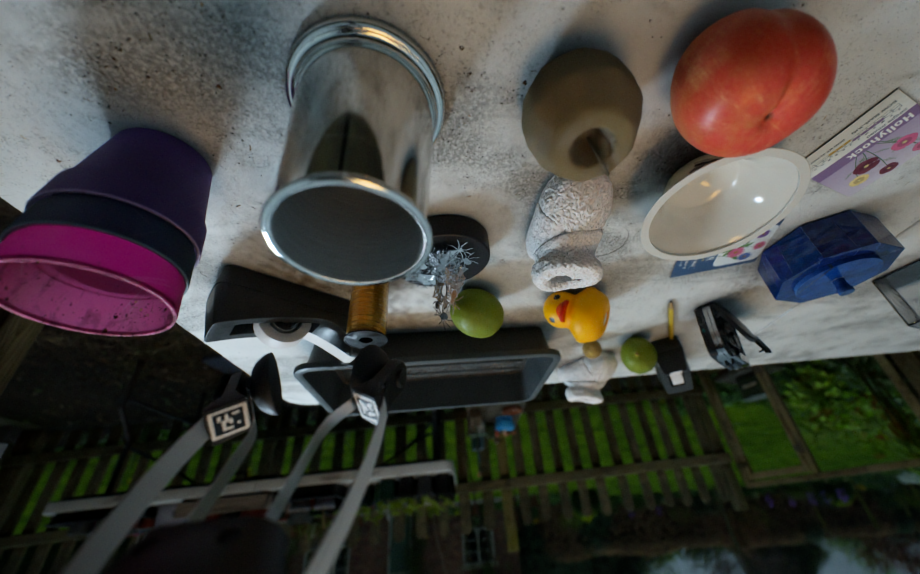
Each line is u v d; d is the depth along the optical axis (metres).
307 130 0.174
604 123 0.212
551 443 2.865
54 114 0.240
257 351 0.546
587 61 0.212
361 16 0.212
